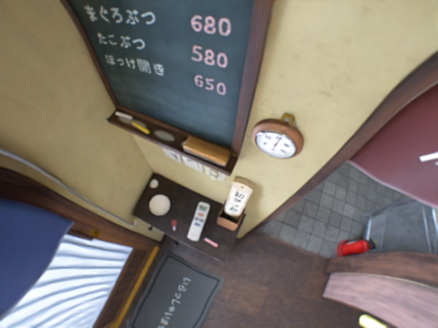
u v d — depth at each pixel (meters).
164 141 0.519
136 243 1.246
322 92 0.259
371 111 0.235
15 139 0.303
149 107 0.487
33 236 0.341
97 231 0.754
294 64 0.245
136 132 0.523
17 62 0.267
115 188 0.754
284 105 0.317
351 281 1.218
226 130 0.432
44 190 0.398
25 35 0.264
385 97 0.206
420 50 0.154
